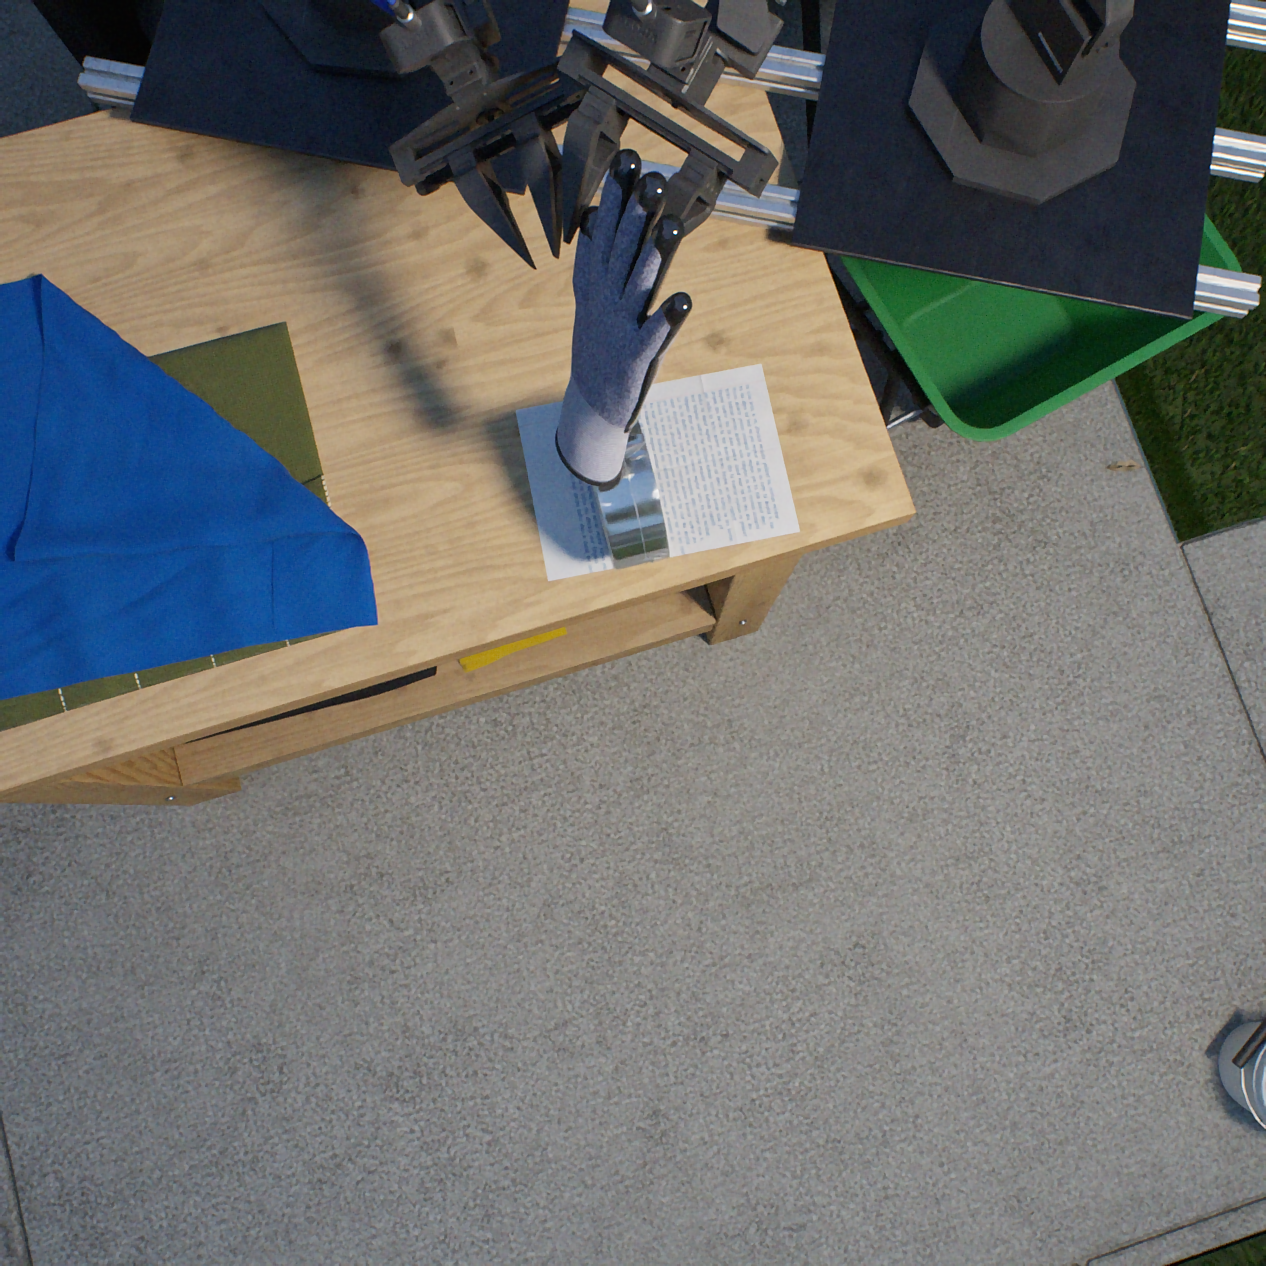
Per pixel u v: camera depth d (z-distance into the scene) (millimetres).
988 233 1009
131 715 962
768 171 685
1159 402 1933
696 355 1024
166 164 1046
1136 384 1929
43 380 1005
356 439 1005
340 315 1024
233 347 1016
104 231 1034
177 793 1615
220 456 994
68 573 970
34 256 1029
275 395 1009
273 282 1028
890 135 1023
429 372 1017
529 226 1042
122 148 1048
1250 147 1039
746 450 1010
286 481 978
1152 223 1013
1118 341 1475
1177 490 1903
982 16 1034
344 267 1032
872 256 1003
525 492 1000
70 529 975
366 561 974
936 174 1017
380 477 1000
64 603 966
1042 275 1003
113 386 1001
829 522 1000
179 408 996
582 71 685
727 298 1033
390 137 1014
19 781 951
